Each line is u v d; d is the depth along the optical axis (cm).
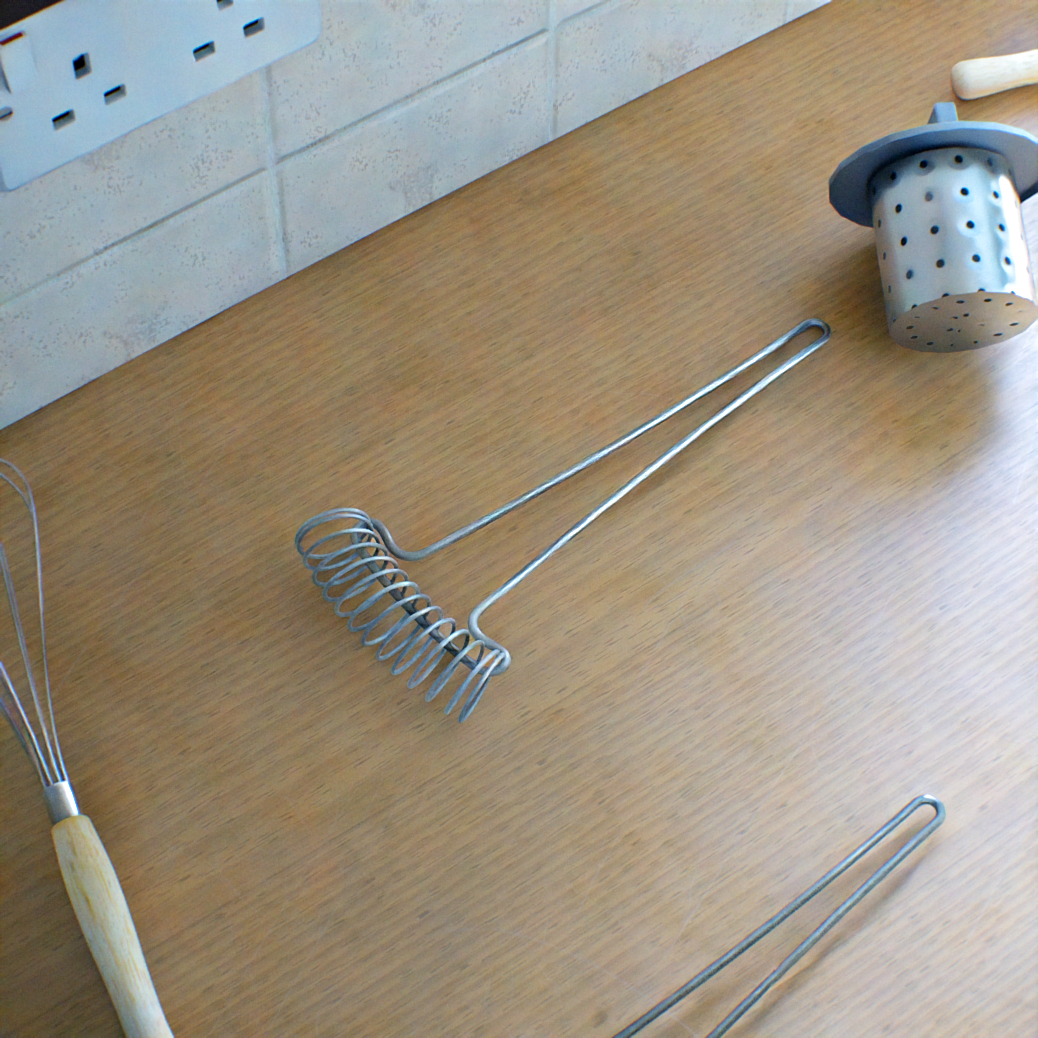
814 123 111.9
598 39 106.9
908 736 93.2
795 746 92.9
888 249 100.8
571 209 108.5
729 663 95.0
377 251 107.0
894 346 104.3
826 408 102.3
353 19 95.4
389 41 97.9
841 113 112.3
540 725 93.3
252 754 92.4
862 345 104.3
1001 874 89.8
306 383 102.7
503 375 103.1
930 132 99.4
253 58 88.2
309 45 89.8
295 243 104.3
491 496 99.5
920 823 91.0
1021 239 100.2
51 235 93.7
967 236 98.6
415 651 95.2
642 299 105.6
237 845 90.2
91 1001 86.3
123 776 91.7
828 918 87.6
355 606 96.3
